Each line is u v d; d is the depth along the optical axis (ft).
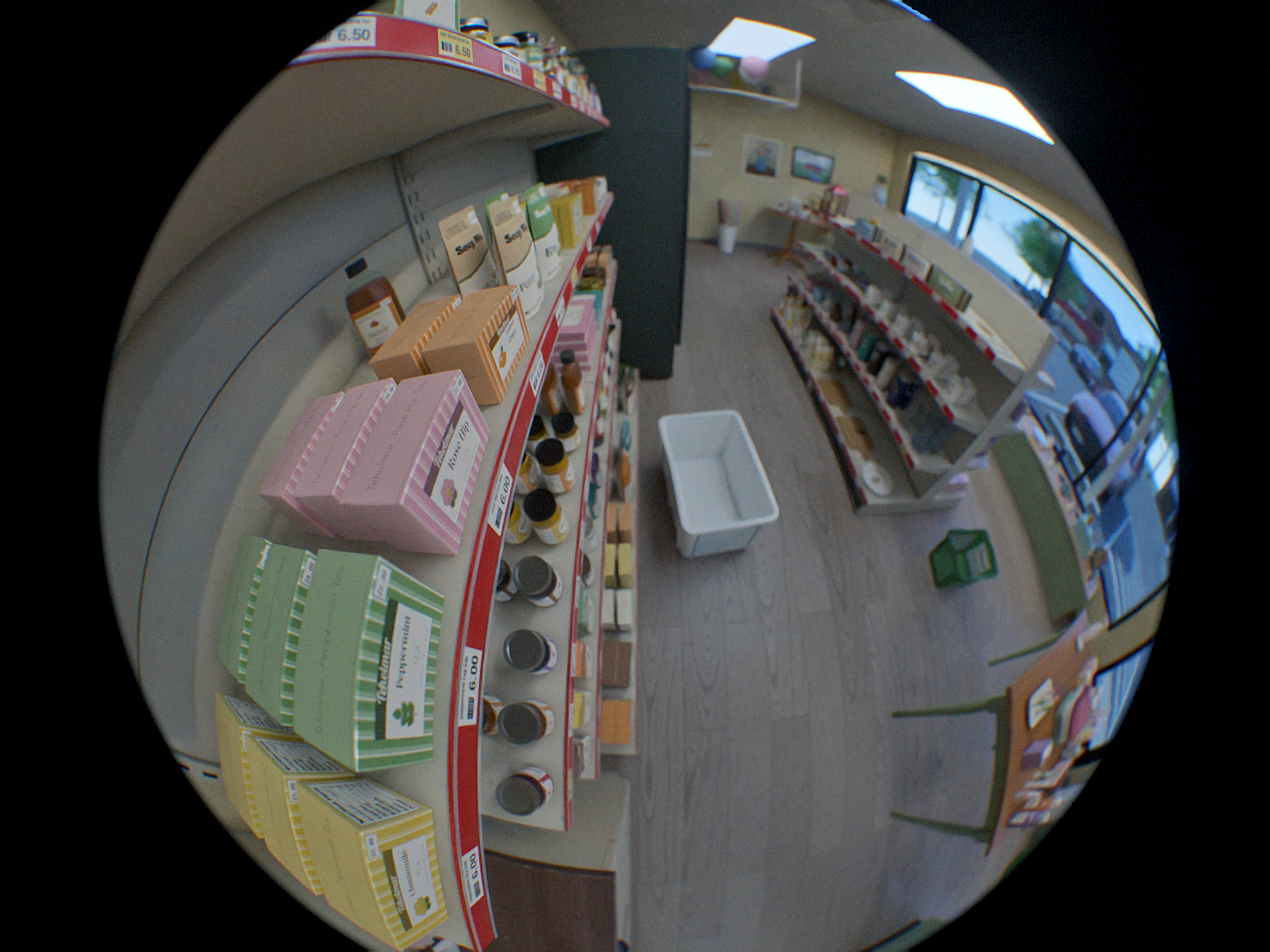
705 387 7.000
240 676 0.266
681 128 2.937
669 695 3.781
